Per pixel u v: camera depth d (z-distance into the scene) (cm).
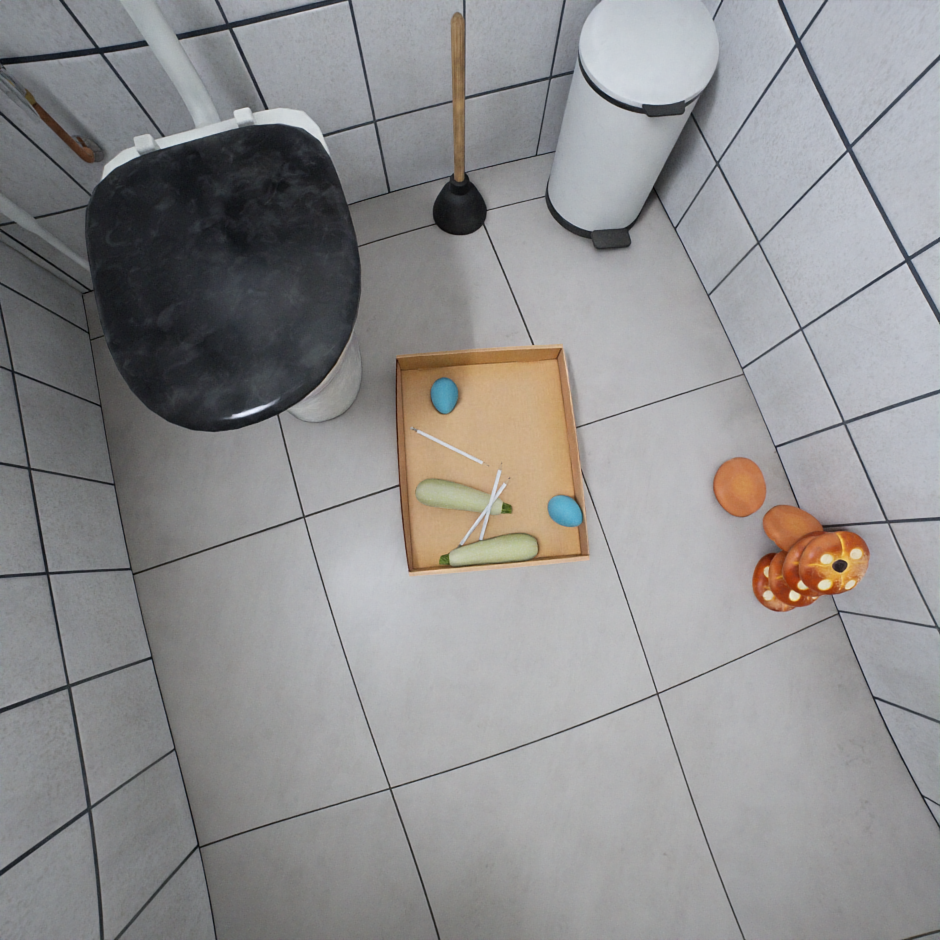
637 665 89.4
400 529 93.1
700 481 95.4
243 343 51.5
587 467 95.5
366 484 94.4
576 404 97.6
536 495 94.1
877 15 56.5
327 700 87.6
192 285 52.7
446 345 99.2
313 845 83.0
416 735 86.8
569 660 89.5
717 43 69.8
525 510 93.6
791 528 88.3
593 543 93.1
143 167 55.5
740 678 89.1
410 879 82.3
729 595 91.8
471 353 93.3
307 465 94.8
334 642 89.4
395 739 86.6
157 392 50.8
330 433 95.9
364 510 93.5
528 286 101.8
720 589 91.9
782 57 67.2
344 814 84.1
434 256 102.7
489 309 100.7
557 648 89.8
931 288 57.9
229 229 53.9
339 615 90.2
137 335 51.8
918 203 56.7
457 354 93.2
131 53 63.8
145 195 54.7
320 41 69.0
